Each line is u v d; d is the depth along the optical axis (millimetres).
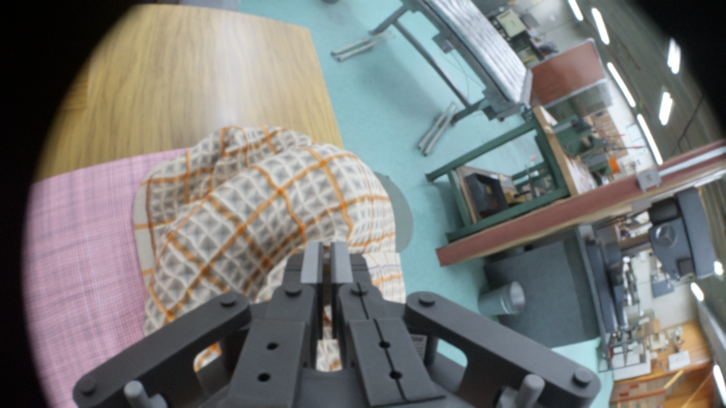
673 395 4453
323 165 134
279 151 157
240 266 125
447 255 1827
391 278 186
